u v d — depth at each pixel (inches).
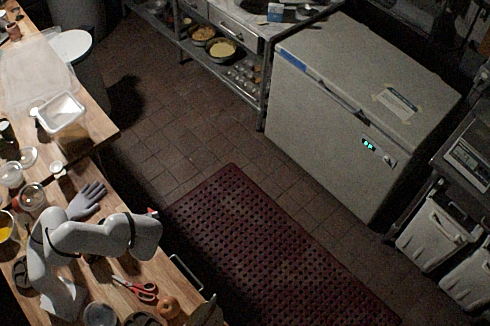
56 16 119.38
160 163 106.77
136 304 51.27
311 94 85.55
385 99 76.63
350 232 97.03
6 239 53.15
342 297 86.73
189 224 96.77
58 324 48.47
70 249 36.33
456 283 78.50
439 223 73.80
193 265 90.31
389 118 73.77
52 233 38.31
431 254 80.92
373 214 91.29
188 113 117.19
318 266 91.15
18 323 78.73
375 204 88.65
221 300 85.75
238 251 92.81
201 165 106.94
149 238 41.77
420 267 86.82
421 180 105.21
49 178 61.73
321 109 85.75
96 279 52.90
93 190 61.26
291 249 93.52
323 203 101.60
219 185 103.30
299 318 83.79
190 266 90.74
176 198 100.91
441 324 82.64
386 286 88.83
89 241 37.28
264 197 101.57
